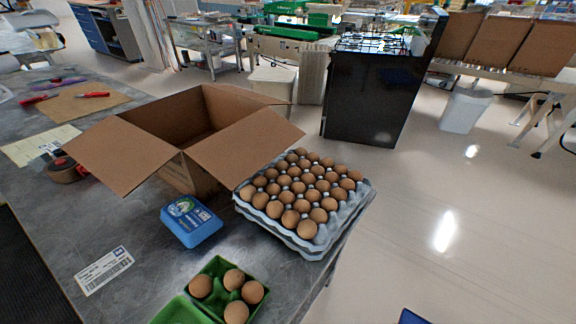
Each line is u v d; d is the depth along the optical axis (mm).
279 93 2376
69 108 1216
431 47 1614
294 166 700
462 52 2266
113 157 583
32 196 741
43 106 1233
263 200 600
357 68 1840
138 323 473
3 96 1282
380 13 3471
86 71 1681
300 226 539
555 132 1981
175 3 5688
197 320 475
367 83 1892
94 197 738
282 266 566
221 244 612
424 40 1705
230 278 486
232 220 671
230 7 4804
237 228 650
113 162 571
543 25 1814
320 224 550
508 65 2064
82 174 797
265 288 501
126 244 611
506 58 2067
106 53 4739
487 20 2005
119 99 1305
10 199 731
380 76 1830
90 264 569
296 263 572
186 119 924
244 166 591
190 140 978
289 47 3125
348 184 642
